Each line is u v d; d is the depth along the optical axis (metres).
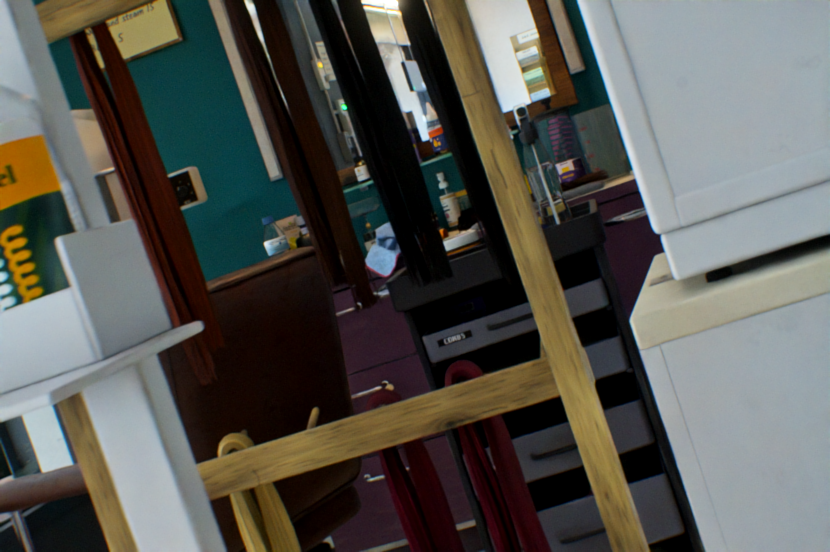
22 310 0.699
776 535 1.205
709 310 1.188
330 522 2.613
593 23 1.207
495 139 1.368
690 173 1.208
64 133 0.786
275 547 1.566
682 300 1.197
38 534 3.616
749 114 1.191
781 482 1.198
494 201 1.476
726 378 1.197
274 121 1.509
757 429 1.197
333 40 1.477
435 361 2.379
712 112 1.197
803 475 1.194
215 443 2.328
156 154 1.539
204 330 1.562
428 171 4.003
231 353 2.366
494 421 1.492
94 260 0.714
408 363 3.631
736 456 1.204
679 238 1.219
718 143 1.200
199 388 2.299
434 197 4.010
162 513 0.794
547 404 2.727
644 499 2.358
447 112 1.465
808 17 1.170
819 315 1.173
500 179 1.372
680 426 1.211
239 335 2.386
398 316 3.620
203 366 1.572
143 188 1.548
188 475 0.802
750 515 1.208
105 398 0.792
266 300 2.452
